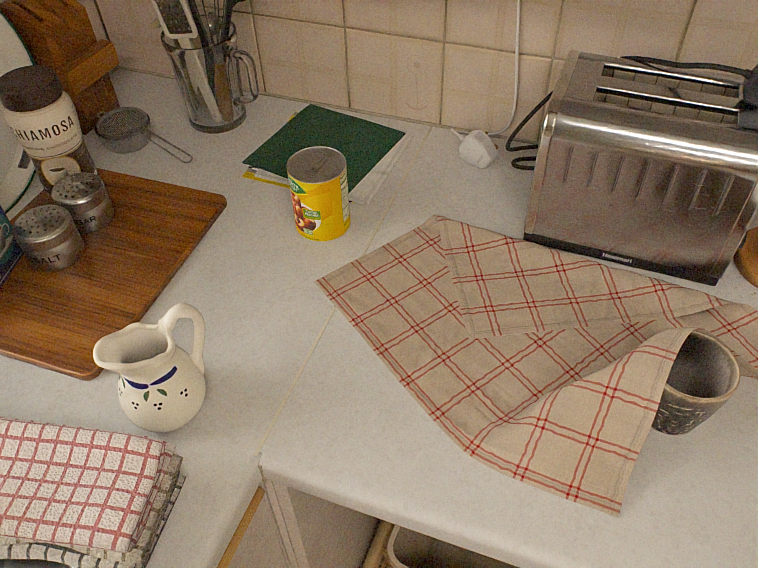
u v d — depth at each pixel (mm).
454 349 762
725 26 818
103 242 886
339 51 1037
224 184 982
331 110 1104
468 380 733
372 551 1274
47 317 798
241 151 1037
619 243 816
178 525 631
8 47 948
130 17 1134
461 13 924
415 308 806
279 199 955
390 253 872
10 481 598
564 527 620
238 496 654
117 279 838
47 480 597
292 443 687
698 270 800
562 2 868
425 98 1042
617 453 640
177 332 792
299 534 835
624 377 641
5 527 568
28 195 977
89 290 827
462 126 1054
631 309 794
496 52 947
